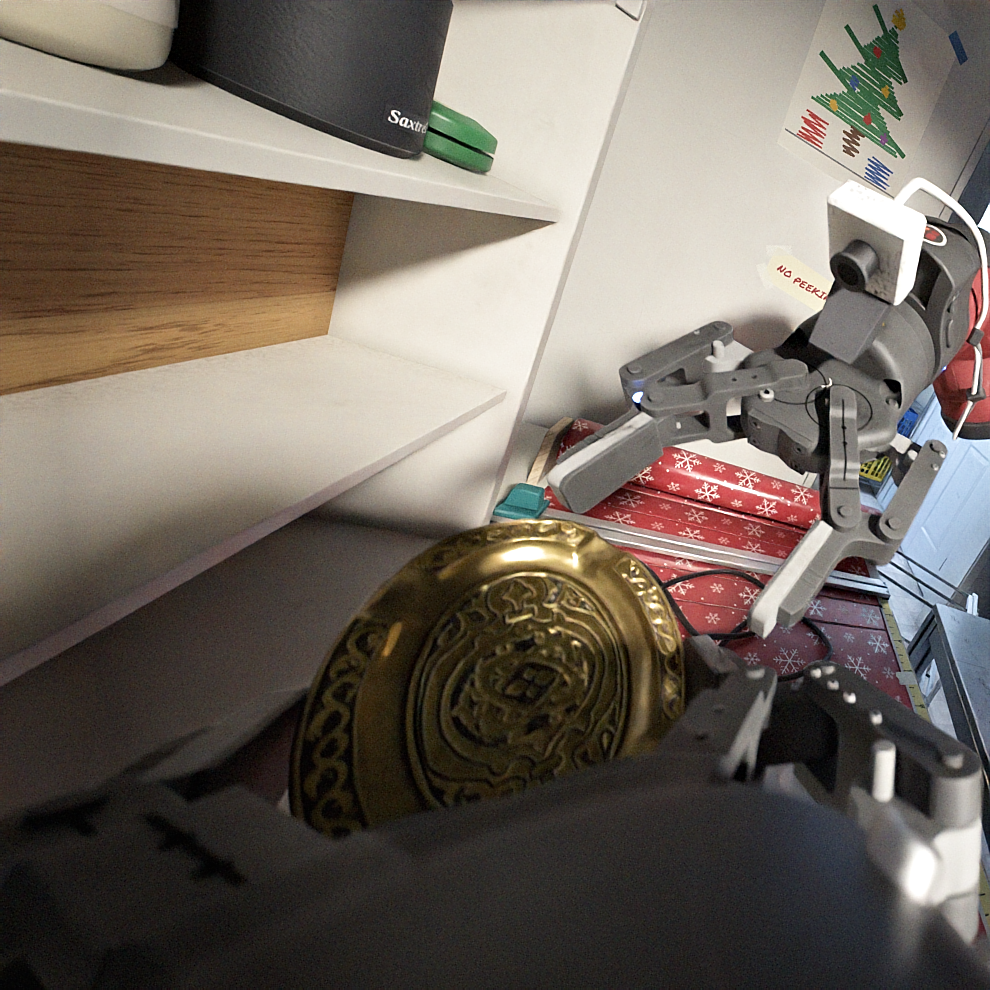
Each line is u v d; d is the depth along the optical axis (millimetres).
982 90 703
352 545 375
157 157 119
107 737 230
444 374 363
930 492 2734
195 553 176
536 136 329
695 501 672
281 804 238
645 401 160
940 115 698
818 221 704
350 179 173
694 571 546
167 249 226
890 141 688
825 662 113
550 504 527
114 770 223
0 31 113
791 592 132
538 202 321
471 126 276
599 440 145
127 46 128
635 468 160
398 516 401
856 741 88
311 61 180
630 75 341
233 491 204
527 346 380
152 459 199
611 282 648
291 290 296
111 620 155
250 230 258
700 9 561
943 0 639
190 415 226
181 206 224
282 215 271
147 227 215
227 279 257
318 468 234
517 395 392
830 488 157
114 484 183
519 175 334
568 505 140
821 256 726
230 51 170
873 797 75
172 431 214
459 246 340
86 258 200
